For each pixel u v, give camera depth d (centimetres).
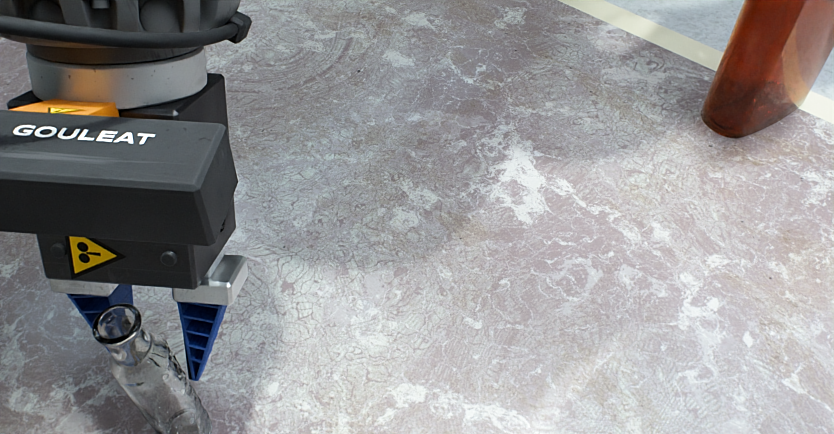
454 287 42.3
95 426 36.7
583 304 41.3
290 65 58.3
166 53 24.2
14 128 20.0
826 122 51.8
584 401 37.0
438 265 43.5
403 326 40.5
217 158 19.9
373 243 44.9
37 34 17.8
